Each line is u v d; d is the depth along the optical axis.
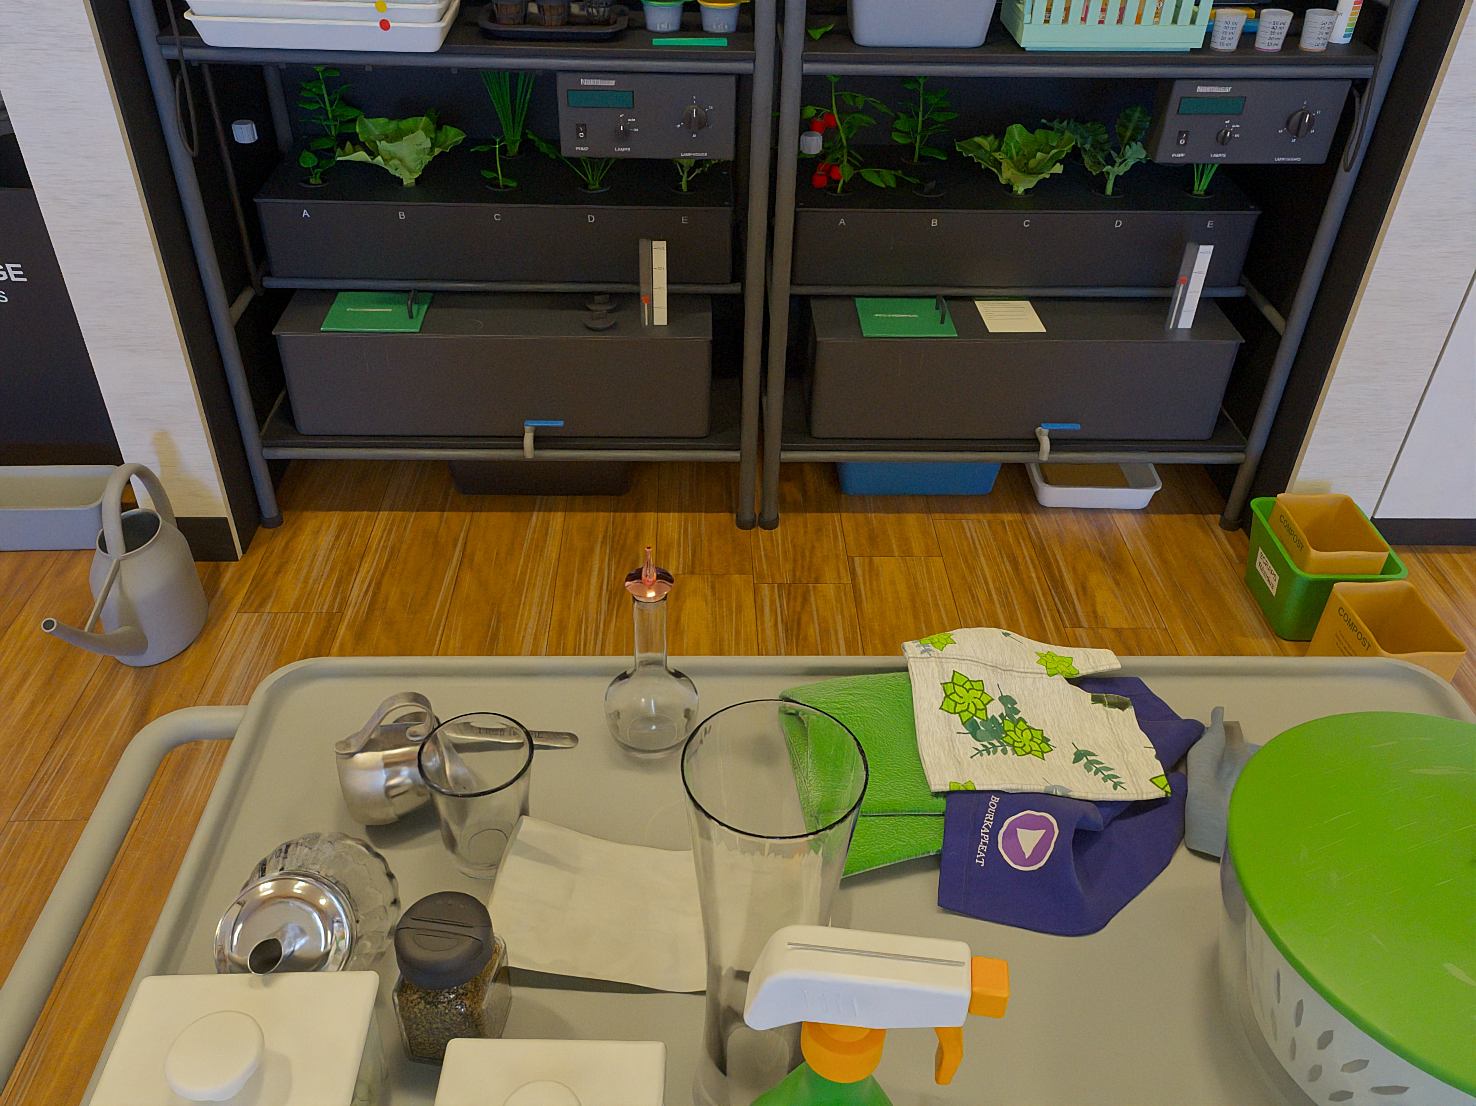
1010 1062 0.675
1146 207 2.292
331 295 2.326
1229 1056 0.683
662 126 1.980
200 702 2.020
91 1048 1.539
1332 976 0.571
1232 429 2.432
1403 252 2.022
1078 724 0.866
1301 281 2.179
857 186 2.350
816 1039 0.484
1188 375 2.305
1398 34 1.923
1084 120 2.531
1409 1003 0.559
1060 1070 0.673
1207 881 0.777
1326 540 2.299
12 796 1.856
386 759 0.764
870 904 0.755
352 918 0.614
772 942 0.480
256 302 2.400
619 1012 0.693
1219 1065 0.678
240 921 0.594
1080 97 2.504
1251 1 2.136
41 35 1.770
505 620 2.202
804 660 0.908
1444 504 2.326
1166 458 2.380
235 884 0.757
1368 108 1.912
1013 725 0.849
